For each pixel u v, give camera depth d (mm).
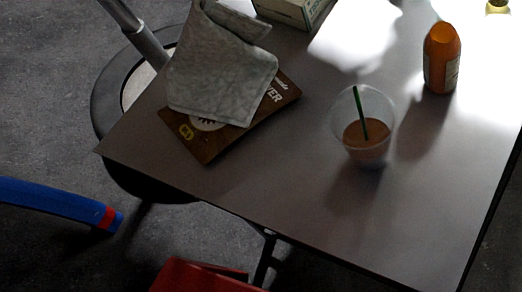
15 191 1097
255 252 1395
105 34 1637
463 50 898
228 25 695
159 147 754
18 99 1508
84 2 1680
